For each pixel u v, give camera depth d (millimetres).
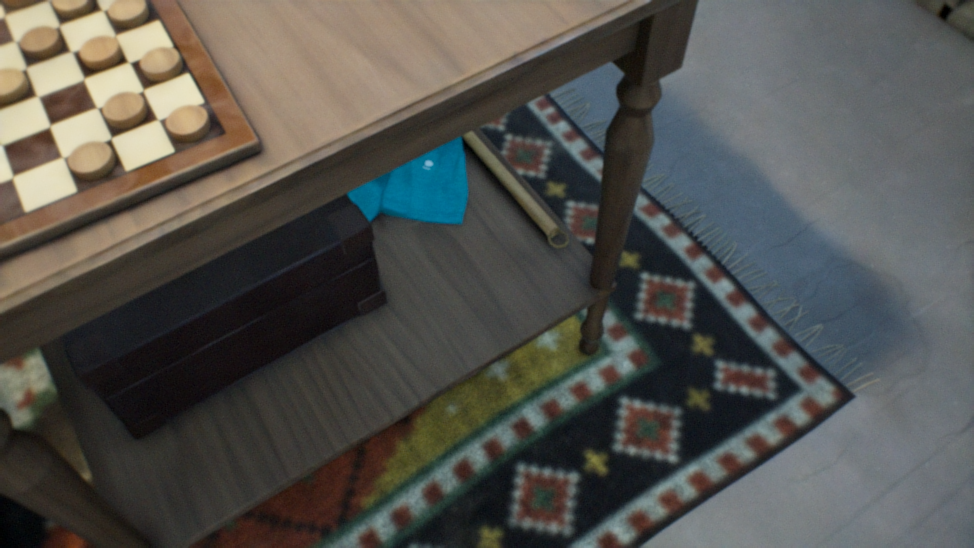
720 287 1399
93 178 541
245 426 1061
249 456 1039
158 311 945
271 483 1020
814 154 1558
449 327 1136
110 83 591
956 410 1276
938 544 1167
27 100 583
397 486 1216
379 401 1078
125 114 564
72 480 769
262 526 1186
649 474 1222
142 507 1005
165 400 1027
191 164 550
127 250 534
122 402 981
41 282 517
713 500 1205
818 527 1182
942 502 1199
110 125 569
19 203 533
